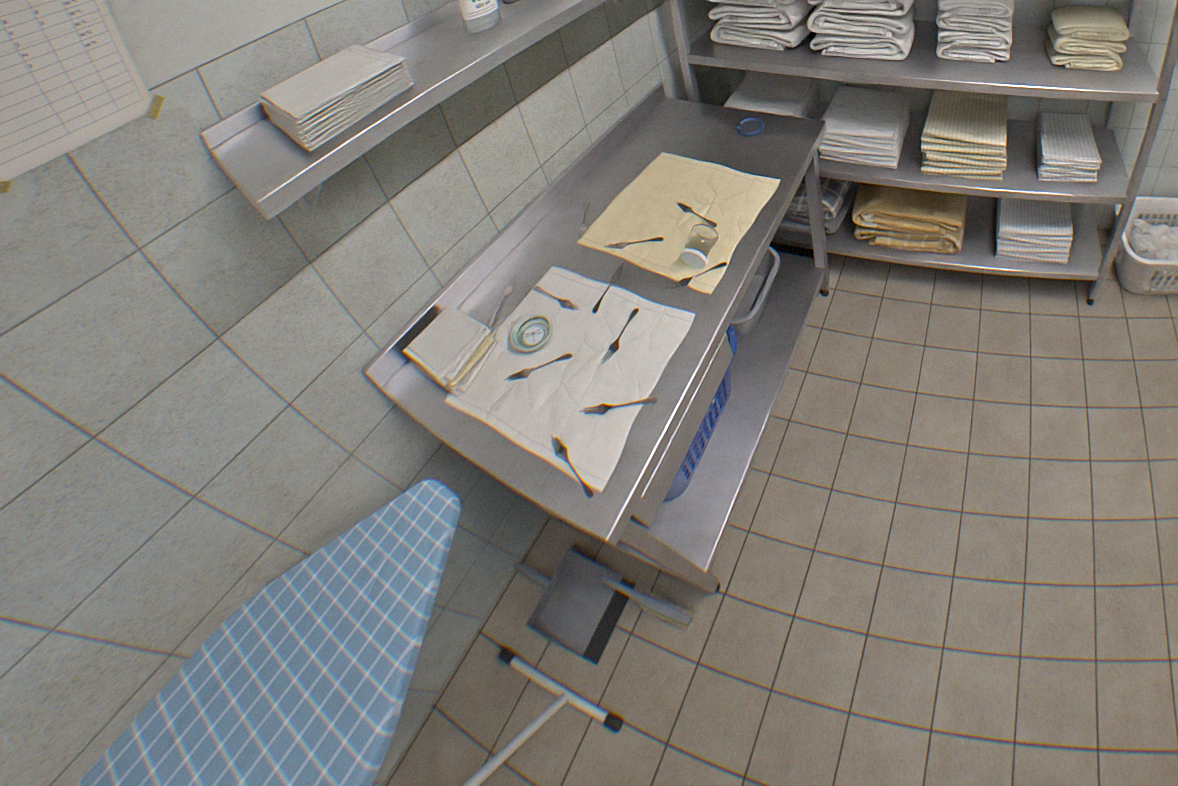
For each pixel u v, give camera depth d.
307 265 0.530
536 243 1.043
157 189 0.319
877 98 1.938
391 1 0.746
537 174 1.139
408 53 0.721
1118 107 1.844
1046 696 0.552
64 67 0.225
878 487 1.145
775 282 1.722
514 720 0.428
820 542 0.980
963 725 0.515
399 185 0.748
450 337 0.700
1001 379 1.482
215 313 0.361
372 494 0.508
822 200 1.879
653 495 0.641
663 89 1.700
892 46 1.618
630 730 0.468
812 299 1.652
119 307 0.243
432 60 0.699
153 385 0.253
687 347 0.832
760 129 1.533
